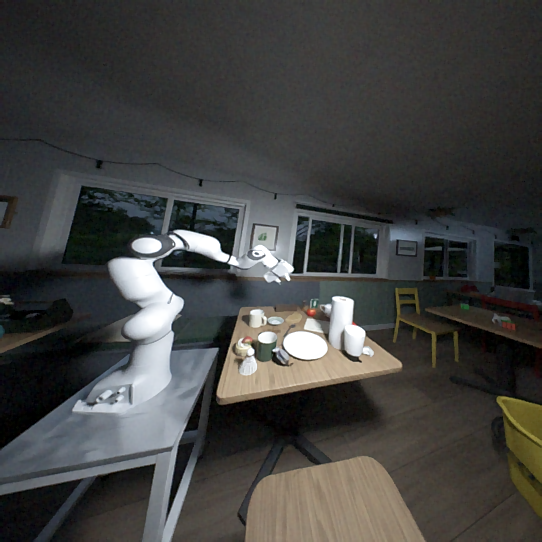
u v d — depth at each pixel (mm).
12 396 760
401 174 1424
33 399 780
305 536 320
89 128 1108
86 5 533
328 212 1827
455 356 1465
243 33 576
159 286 513
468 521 543
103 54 668
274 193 1707
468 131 927
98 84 796
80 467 318
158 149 1294
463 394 1084
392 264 2177
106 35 607
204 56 652
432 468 679
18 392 767
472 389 1134
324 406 929
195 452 608
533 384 1225
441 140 1007
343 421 850
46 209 1155
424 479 642
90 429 376
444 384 1164
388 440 774
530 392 1142
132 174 1330
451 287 2534
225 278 1485
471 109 797
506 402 715
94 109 947
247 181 1625
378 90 738
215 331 1102
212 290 1420
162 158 1403
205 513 524
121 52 657
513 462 641
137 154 1348
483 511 568
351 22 532
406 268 2255
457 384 1173
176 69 706
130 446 350
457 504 580
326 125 951
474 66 626
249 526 327
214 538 479
